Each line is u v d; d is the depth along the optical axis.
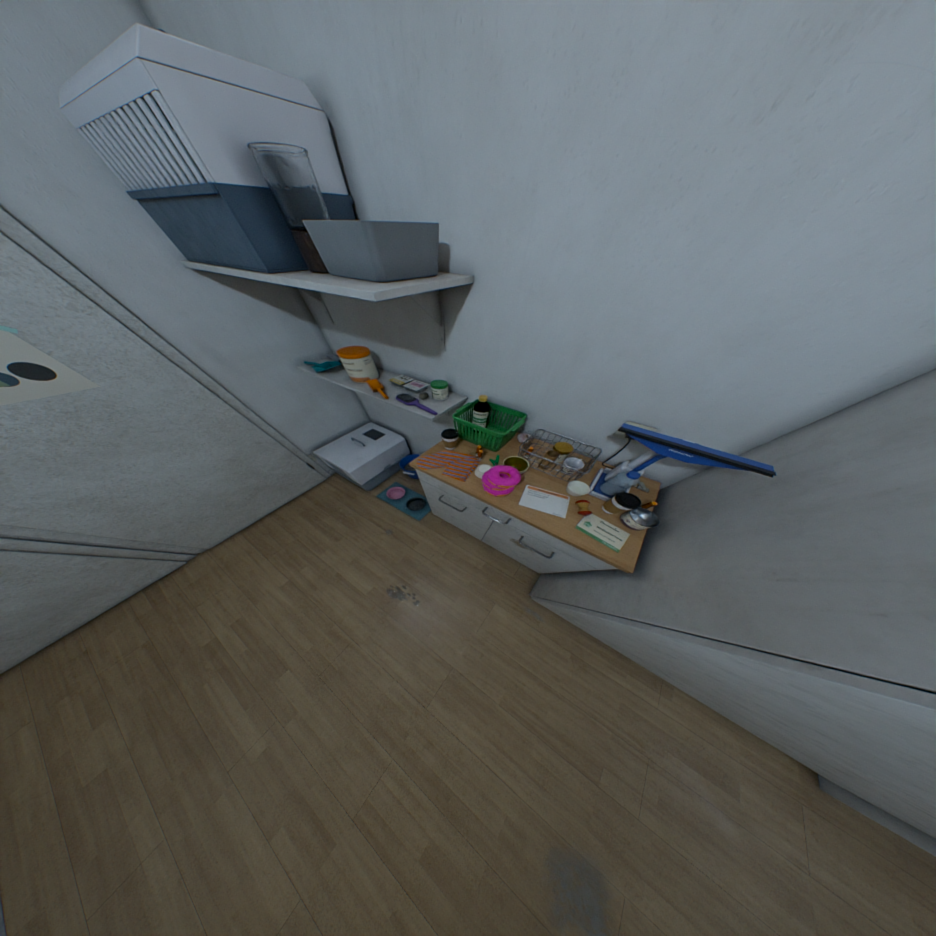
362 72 0.402
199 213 0.496
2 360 0.590
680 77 0.276
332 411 1.461
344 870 0.700
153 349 0.761
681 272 0.394
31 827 0.743
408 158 0.460
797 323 0.374
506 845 0.732
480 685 0.987
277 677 0.995
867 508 0.296
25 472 0.720
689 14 0.249
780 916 0.662
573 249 0.441
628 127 0.317
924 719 0.196
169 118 0.358
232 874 0.693
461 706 0.943
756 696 0.418
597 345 0.550
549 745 0.875
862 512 0.297
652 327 0.471
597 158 0.349
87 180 0.550
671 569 0.505
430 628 1.124
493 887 0.685
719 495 0.537
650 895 0.680
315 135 0.465
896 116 0.238
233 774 0.819
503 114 0.361
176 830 0.742
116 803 0.775
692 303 0.416
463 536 1.460
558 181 0.385
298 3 0.379
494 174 0.417
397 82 0.391
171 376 0.829
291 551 1.378
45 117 0.485
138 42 0.310
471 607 1.188
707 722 0.921
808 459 0.411
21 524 0.778
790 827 0.761
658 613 0.455
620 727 0.909
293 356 1.106
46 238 0.555
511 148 0.383
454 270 0.583
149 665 1.017
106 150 0.491
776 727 0.545
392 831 0.746
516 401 0.828
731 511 0.476
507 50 0.318
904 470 0.291
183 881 0.685
